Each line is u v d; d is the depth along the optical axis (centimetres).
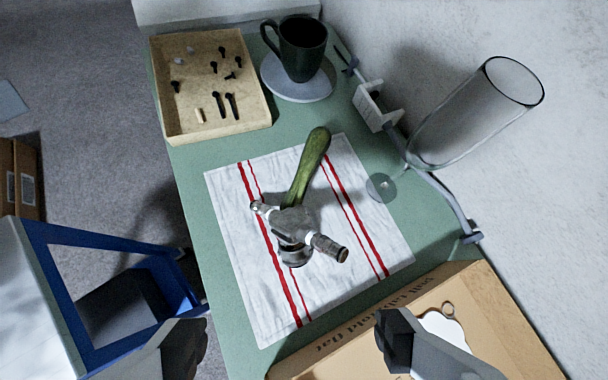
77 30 130.8
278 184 33.3
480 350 28.5
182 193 30.9
